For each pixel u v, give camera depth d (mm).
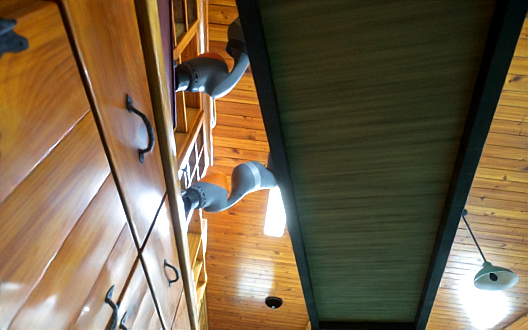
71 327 415
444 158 607
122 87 475
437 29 456
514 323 4837
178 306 1037
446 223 685
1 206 279
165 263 816
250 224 3864
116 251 523
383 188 674
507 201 3220
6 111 272
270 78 501
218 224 3924
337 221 759
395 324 1075
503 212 3329
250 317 5645
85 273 433
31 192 313
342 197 703
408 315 1041
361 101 543
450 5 435
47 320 363
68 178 370
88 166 409
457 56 479
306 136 603
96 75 403
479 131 527
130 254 583
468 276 4166
